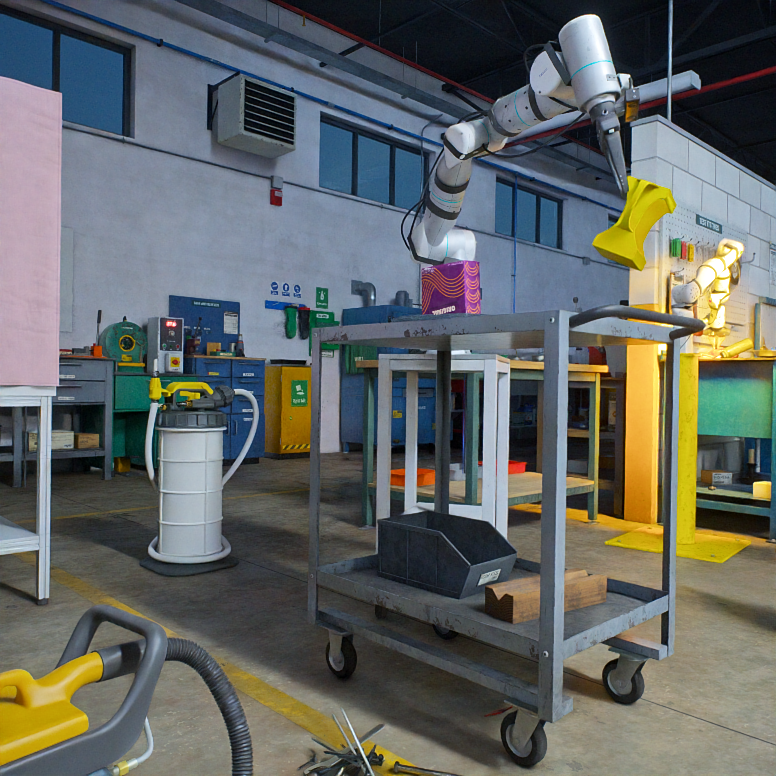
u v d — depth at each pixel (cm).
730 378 365.1
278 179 699.9
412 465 256.9
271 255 701.8
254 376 634.2
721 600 248.0
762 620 227.0
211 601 238.0
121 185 595.9
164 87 621.1
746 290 472.0
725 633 214.4
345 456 720.0
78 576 265.4
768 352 348.6
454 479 372.4
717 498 448.7
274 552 308.2
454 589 166.0
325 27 744.5
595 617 153.8
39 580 230.3
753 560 306.9
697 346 425.2
